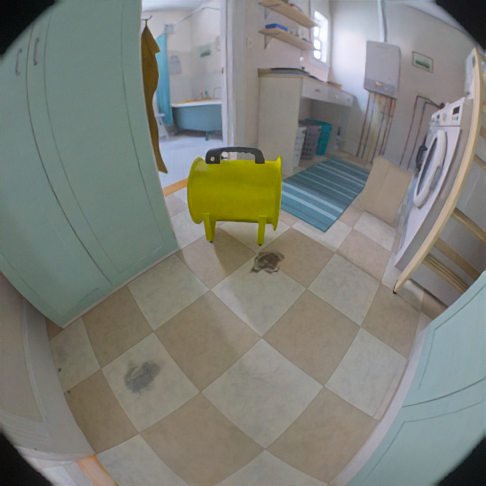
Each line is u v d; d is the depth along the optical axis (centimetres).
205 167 80.9
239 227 110.5
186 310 73.4
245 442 37.9
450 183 44.5
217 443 37.3
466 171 30.9
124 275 75.7
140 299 75.6
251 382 53.8
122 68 32.7
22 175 26.1
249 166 80.3
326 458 30.0
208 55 218.9
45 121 24.4
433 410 17.1
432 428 12.2
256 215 85.3
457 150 35.1
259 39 101.7
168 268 88.7
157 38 158.1
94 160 45.1
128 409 41.5
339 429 37.8
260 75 126.6
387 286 79.3
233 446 36.7
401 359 52.1
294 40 107.3
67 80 22.3
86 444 22.4
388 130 179.4
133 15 19.4
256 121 161.5
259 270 88.6
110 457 23.3
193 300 76.9
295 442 36.8
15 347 25.1
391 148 190.5
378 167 108.4
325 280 84.0
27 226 33.6
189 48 224.6
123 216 63.9
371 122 191.2
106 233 61.2
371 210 124.7
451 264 56.0
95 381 45.9
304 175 163.8
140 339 62.6
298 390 50.9
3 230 25.0
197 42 210.1
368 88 145.5
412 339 57.2
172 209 124.6
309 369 56.1
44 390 26.4
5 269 27.7
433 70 72.5
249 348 62.9
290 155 158.4
